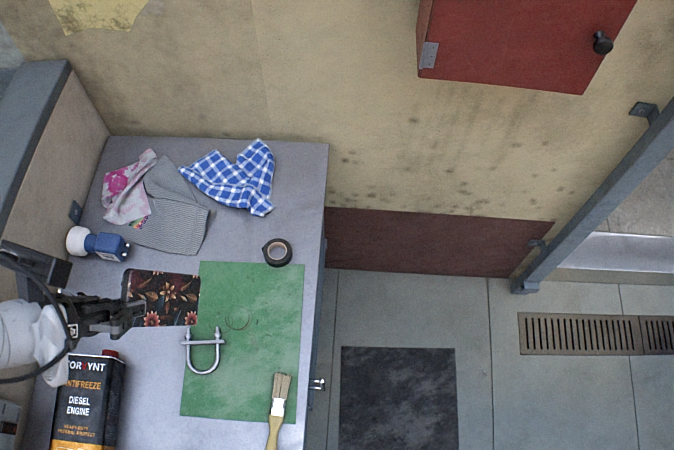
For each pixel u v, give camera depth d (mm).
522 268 1663
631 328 1659
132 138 1073
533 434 1497
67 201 930
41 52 856
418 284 1743
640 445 1463
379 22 778
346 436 1500
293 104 983
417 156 1117
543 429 1503
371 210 1362
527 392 1562
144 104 1001
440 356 1621
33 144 793
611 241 1823
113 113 1032
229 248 949
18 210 766
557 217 1321
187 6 763
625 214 1884
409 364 1609
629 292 1726
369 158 1139
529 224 1369
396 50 832
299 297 902
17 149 769
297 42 830
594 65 660
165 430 788
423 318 1685
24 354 454
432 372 1596
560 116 944
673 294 1719
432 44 662
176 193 969
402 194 1274
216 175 1016
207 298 899
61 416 730
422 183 1219
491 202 1277
